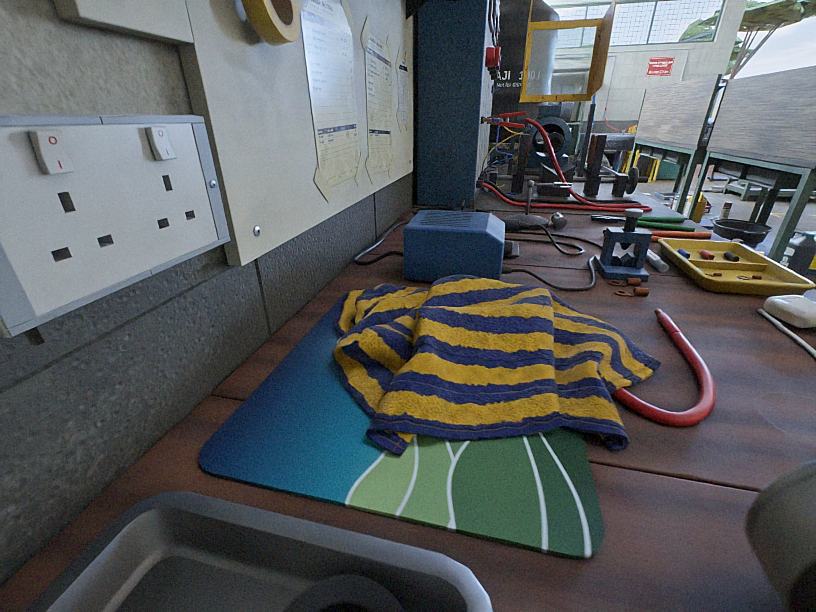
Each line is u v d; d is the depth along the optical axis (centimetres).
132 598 18.9
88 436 24.1
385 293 45.5
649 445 27.9
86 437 24.0
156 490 24.9
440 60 89.6
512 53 210.7
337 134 50.7
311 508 23.6
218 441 28.1
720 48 671.0
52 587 17.1
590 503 23.3
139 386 27.4
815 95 216.8
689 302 49.2
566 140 145.2
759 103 264.7
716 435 28.7
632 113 741.5
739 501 23.8
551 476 25.1
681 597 19.1
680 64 693.0
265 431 29.0
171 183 23.3
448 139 96.6
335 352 34.8
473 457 26.6
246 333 38.9
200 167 25.4
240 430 29.1
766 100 257.8
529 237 76.5
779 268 54.5
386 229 84.4
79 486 23.9
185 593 19.1
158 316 28.4
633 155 505.9
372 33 59.7
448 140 96.7
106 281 19.9
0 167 15.3
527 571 20.2
